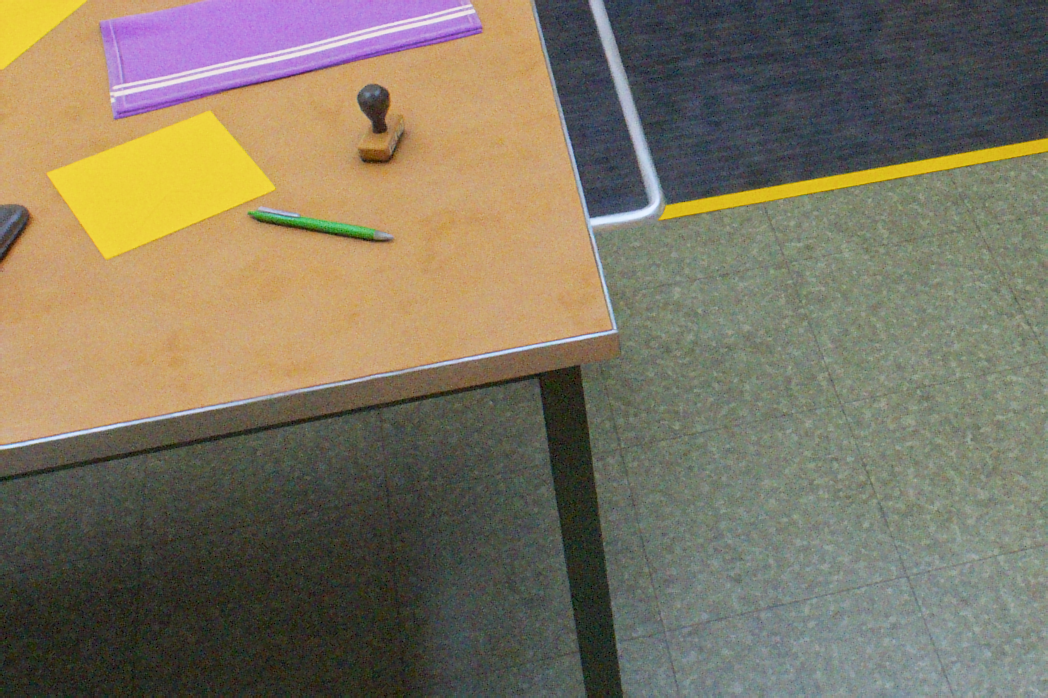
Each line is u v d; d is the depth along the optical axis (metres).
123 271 1.480
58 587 2.125
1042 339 2.469
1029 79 2.986
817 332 2.483
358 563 2.153
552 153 1.611
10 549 2.173
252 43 1.757
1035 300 2.535
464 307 1.441
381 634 2.067
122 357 1.396
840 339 2.471
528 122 1.650
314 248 1.503
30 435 1.327
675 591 2.116
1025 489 2.244
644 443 2.312
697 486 2.251
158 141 1.627
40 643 2.059
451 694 1.999
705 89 2.967
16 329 1.423
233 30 1.776
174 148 1.617
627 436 2.322
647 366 2.429
